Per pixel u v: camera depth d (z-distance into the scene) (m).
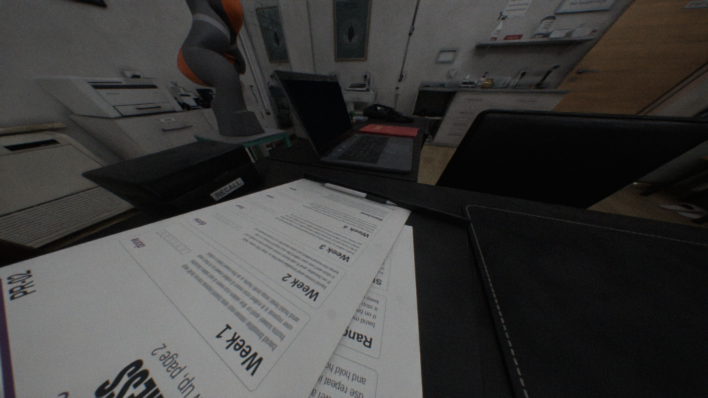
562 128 0.367
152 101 0.927
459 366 0.086
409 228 0.199
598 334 0.132
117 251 0.125
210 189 0.231
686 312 0.146
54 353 0.074
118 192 0.194
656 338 0.130
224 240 0.148
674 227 0.238
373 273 0.132
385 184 0.332
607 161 0.377
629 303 0.151
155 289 0.103
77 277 0.105
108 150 1.091
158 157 0.217
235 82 0.791
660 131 0.326
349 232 0.177
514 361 0.118
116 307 0.092
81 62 0.912
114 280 0.106
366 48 2.280
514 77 2.058
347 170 0.384
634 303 0.151
